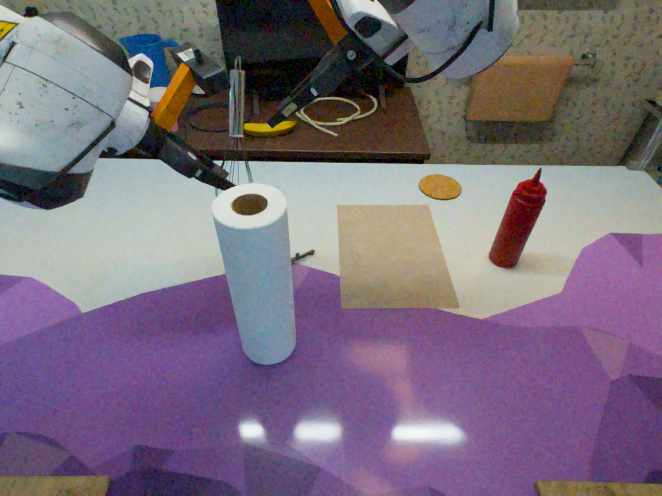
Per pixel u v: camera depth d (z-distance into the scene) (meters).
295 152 1.152
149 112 0.522
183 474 0.539
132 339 0.684
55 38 0.366
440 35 0.398
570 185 1.024
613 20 1.355
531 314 0.734
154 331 0.696
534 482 0.539
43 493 0.512
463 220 0.920
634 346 0.691
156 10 1.345
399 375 0.644
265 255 0.496
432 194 0.978
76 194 0.410
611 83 1.490
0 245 0.840
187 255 0.827
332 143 1.179
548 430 0.587
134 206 0.938
